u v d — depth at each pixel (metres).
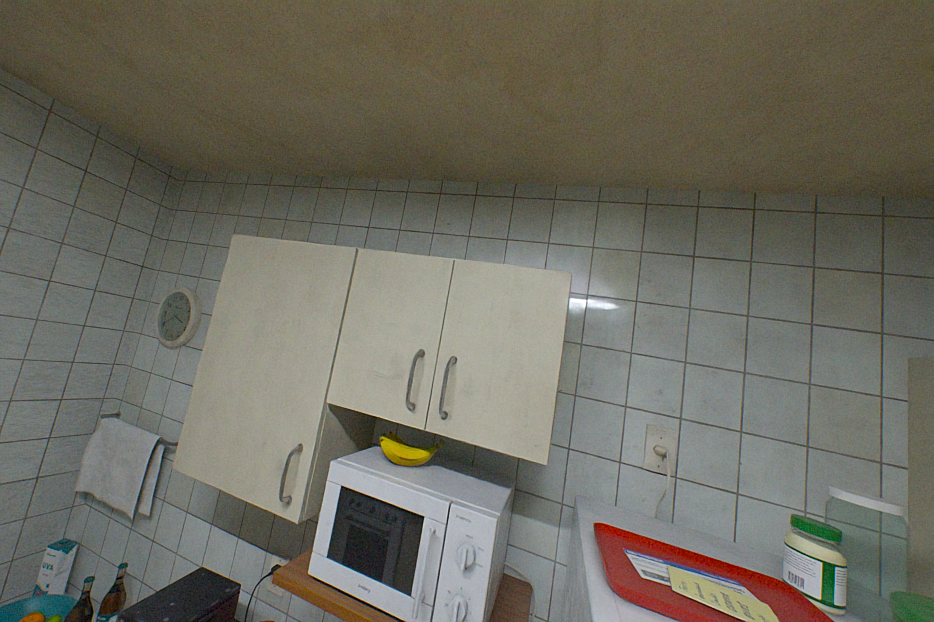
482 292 0.903
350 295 1.019
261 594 1.296
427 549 0.742
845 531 0.867
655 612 0.508
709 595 0.572
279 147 1.394
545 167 1.153
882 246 0.943
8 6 0.954
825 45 0.625
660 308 1.074
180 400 1.578
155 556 1.467
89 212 1.532
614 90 0.809
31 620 1.321
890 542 0.841
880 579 0.835
